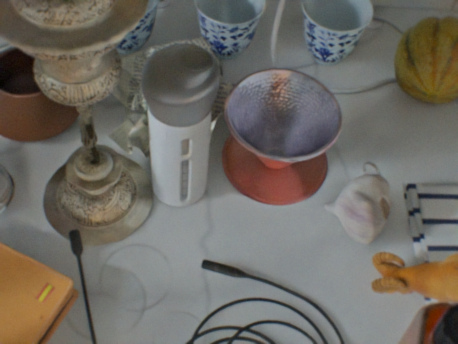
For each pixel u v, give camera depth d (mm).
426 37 727
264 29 841
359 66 813
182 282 633
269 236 668
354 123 760
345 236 672
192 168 635
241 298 627
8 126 687
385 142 746
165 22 839
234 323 612
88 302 613
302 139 707
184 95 553
